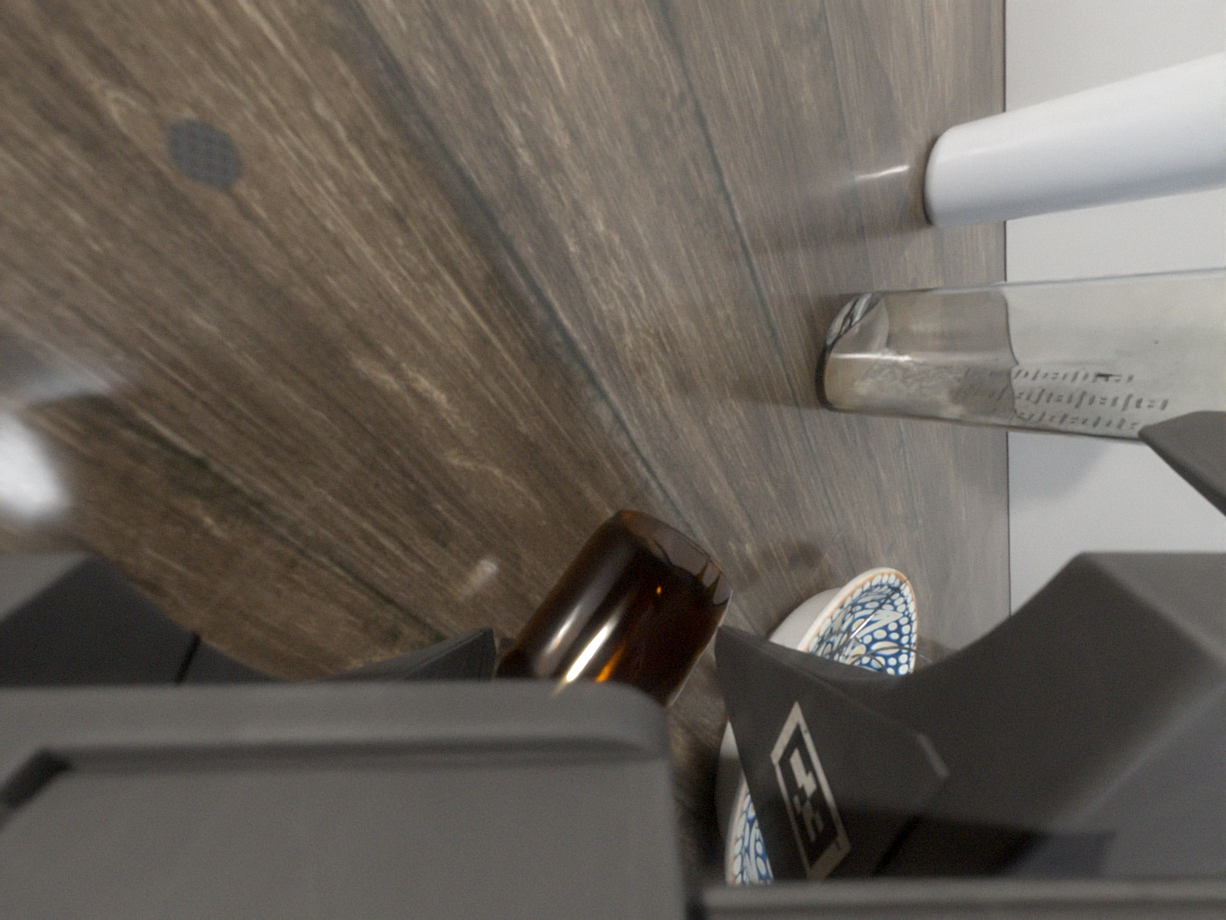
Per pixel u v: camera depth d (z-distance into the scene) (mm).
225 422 100
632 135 148
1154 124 207
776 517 244
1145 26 270
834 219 225
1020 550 606
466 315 126
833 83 205
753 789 114
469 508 137
